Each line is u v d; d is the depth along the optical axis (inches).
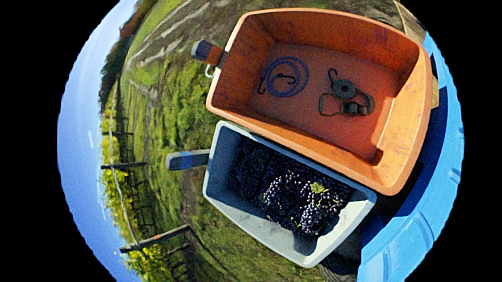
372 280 4.84
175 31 98.88
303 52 17.16
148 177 140.24
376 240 10.20
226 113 15.69
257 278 58.69
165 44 111.10
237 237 62.79
